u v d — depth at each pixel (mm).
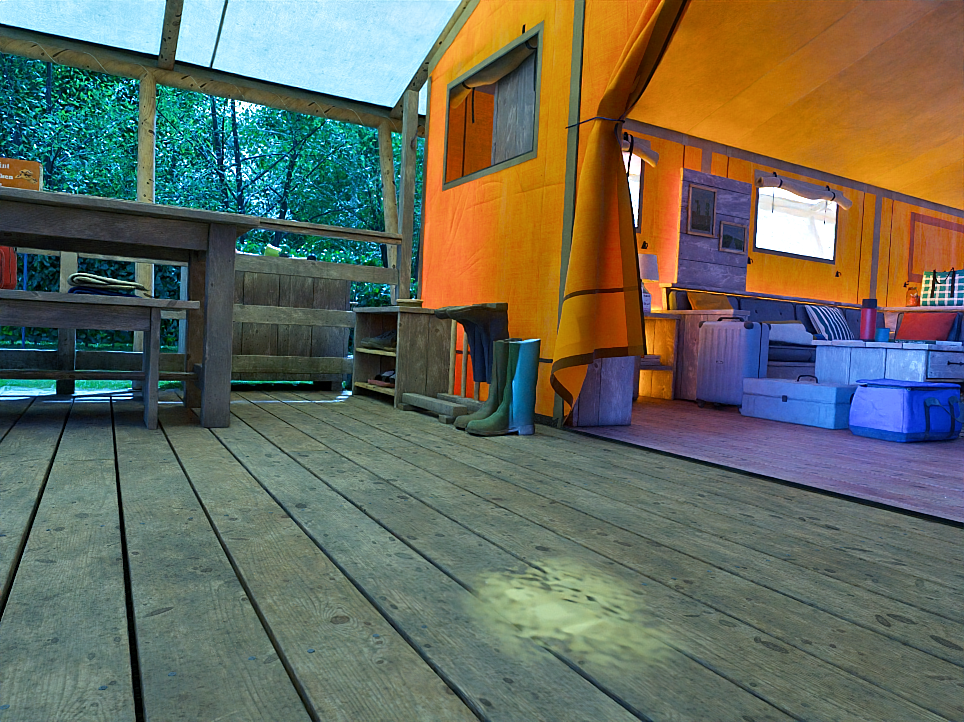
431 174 3944
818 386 3317
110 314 2194
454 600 946
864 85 4710
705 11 3781
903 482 1981
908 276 6722
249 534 1195
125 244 2744
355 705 669
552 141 2884
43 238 2602
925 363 3368
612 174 2596
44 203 2095
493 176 3314
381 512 1383
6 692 655
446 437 2419
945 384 3019
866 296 6405
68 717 621
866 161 5846
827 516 1529
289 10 3725
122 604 875
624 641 841
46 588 911
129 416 2538
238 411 2840
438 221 3845
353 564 1070
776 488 1809
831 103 4894
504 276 3193
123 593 911
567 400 2614
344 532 1236
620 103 2495
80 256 3142
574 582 1036
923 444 2852
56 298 2085
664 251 5062
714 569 1130
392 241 3893
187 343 2856
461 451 2146
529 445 2332
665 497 1642
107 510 1295
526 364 2555
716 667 784
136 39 3803
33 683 675
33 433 2079
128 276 7439
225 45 3913
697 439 2681
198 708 648
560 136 2834
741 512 1530
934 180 6379
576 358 2406
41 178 2151
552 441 2446
